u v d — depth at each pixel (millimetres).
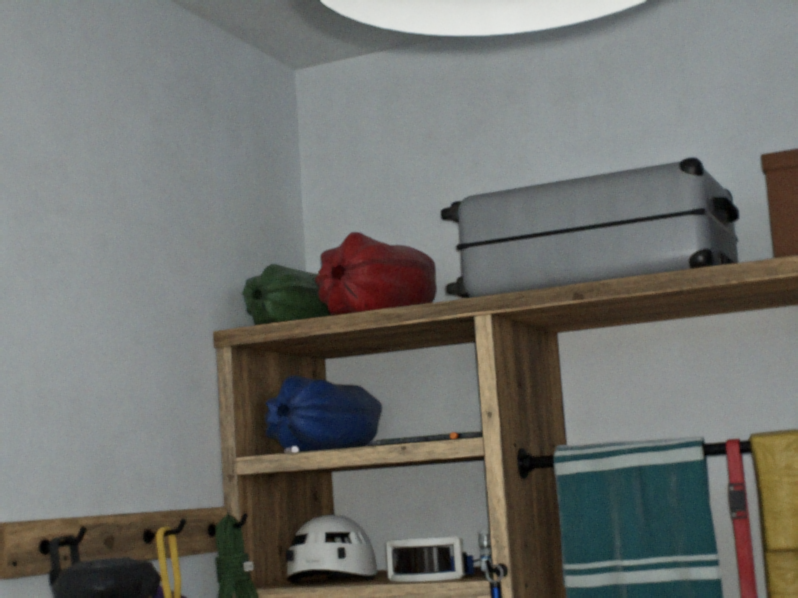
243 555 2843
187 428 2905
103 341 2661
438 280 3367
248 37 3337
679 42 3174
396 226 3434
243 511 2995
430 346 3323
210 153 3142
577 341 3197
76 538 2345
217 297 3091
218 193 3154
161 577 2360
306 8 3166
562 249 2746
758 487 2611
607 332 3168
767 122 3065
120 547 2587
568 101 3275
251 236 3277
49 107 2592
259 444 3098
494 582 2647
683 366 3084
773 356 3001
